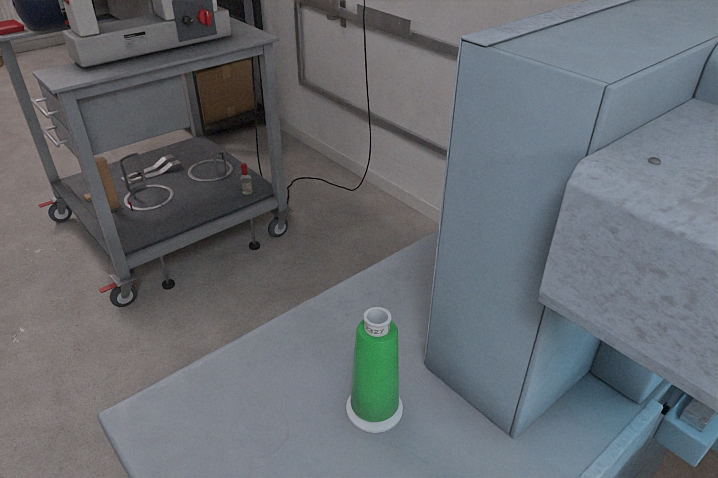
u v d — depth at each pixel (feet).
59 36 15.219
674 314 1.025
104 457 5.386
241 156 10.244
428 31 7.281
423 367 1.938
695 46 1.259
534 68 1.159
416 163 8.471
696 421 1.783
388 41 7.918
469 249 1.528
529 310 1.442
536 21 1.373
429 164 8.257
